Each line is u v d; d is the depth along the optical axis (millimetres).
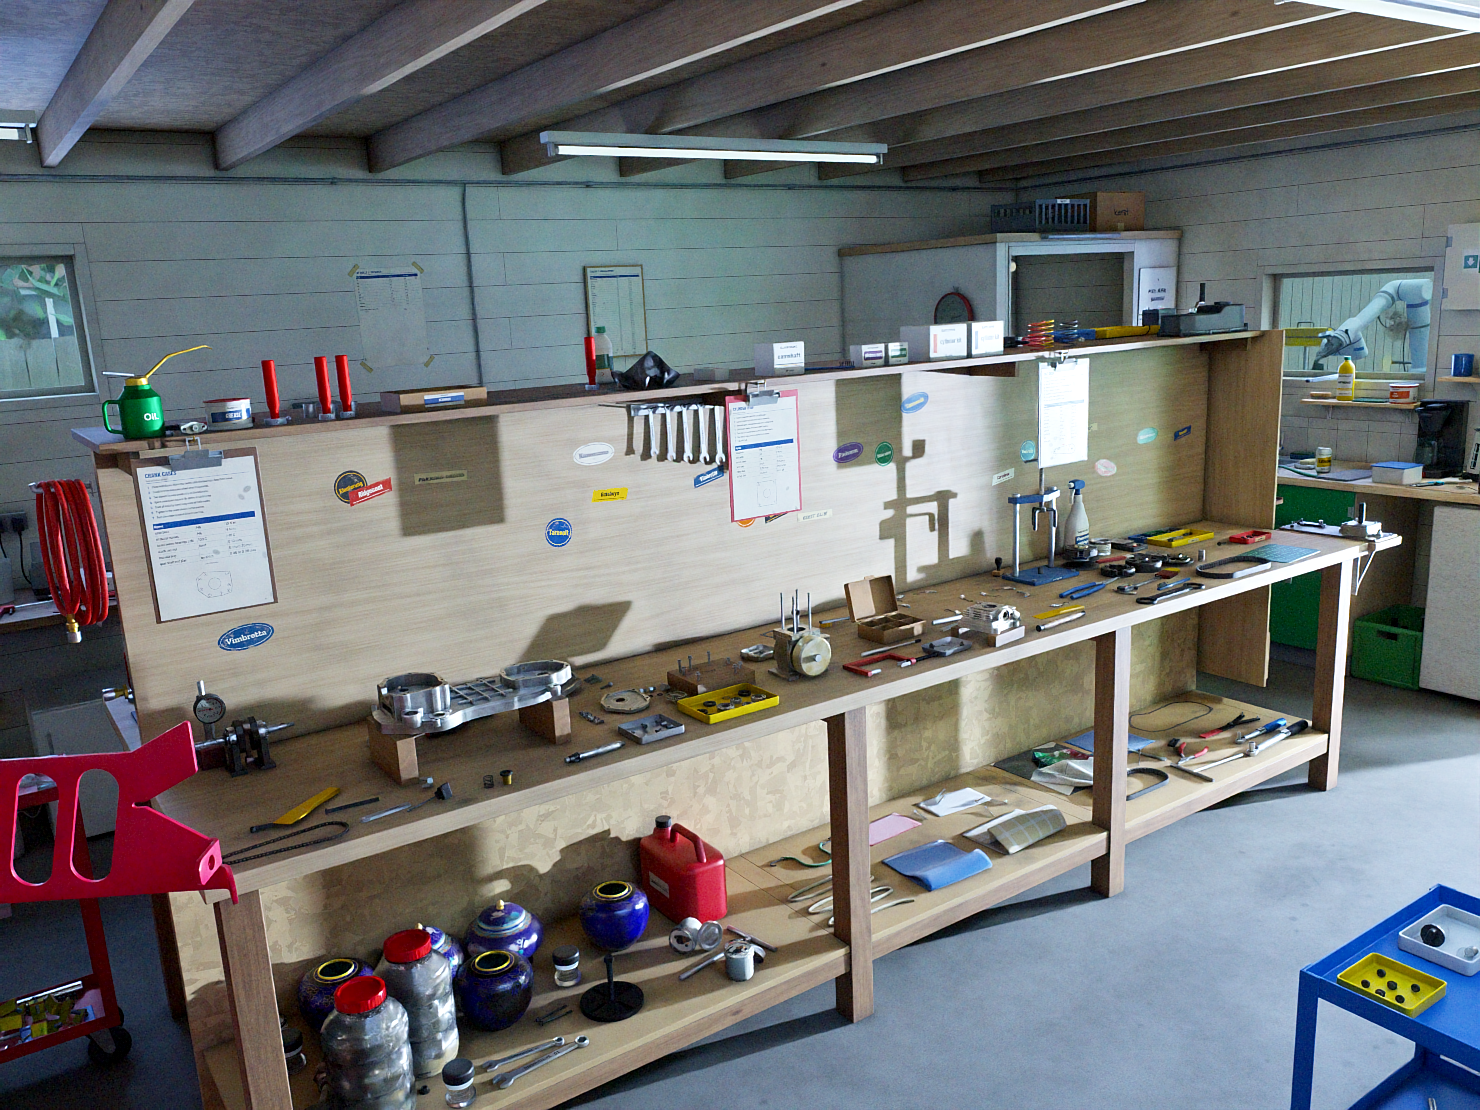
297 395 4961
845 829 2893
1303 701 5088
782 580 3407
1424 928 1858
